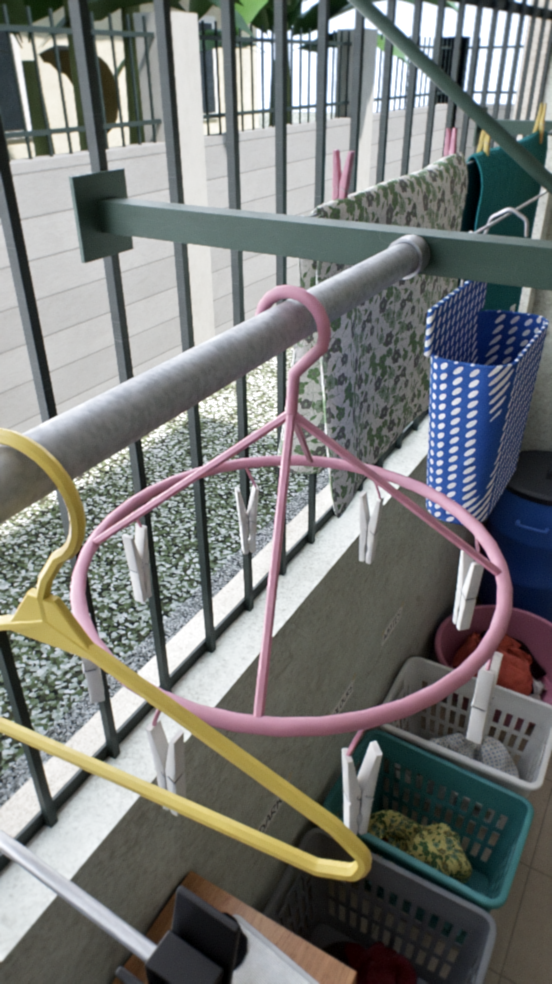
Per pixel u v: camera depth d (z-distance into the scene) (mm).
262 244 625
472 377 710
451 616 2488
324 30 989
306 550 1432
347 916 1710
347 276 456
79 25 636
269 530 3449
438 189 961
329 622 1463
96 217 702
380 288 489
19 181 3405
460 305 776
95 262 3968
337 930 1747
